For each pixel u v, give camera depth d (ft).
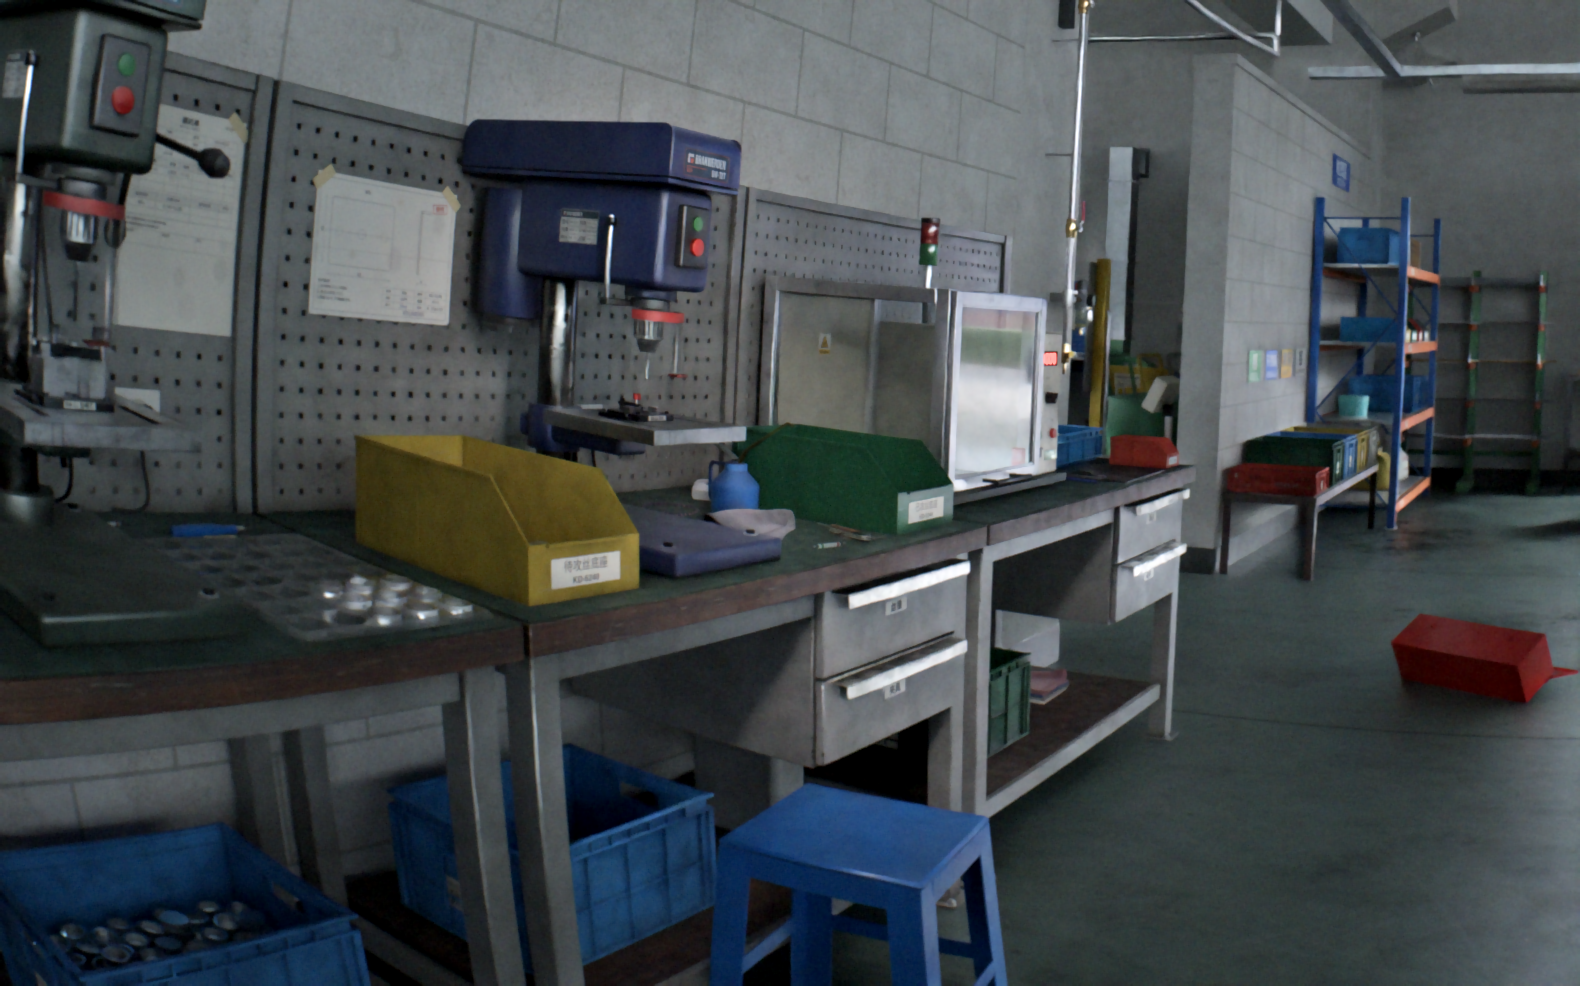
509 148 6.285
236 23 5.115
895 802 5.619
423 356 6.053
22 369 3.264
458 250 6.364
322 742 4.772
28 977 2.388
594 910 4.827
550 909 4.061
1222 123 20.831
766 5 9.398
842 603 6.373
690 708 6.329
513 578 4.480
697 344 8.315
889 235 10.758
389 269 5.878
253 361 4.987
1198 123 20.955
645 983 4.647
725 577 5.538
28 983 2.403
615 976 4.645
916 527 7.386
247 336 4.932
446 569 4.604
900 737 8.315
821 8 10.090
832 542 6.626
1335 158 28.104
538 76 7.167
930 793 7.347
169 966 2.622
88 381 3.132
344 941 3.436
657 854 5.337
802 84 9.824
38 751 2.206
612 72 7.799
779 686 6.189
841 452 7.375
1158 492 10.843
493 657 3.997
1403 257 25.333
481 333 6.479
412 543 4.690
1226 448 20.231
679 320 6.099
